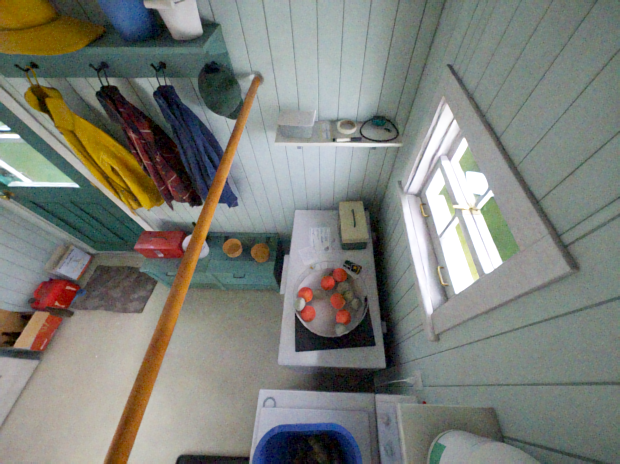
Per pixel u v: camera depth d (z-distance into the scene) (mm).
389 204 1501
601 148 346
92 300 2244
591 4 362
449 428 531
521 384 479
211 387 1853
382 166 1440
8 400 1770
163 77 1039
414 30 892
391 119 1188
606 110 340
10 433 1716
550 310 420
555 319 410
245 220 1956
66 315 2177
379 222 1773
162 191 1420
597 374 345
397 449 867
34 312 1982
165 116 1041
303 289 1331
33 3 730
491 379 562
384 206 1629
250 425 1721
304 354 1214
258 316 2147
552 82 422
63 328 2114
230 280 2085
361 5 839
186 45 778
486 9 604
